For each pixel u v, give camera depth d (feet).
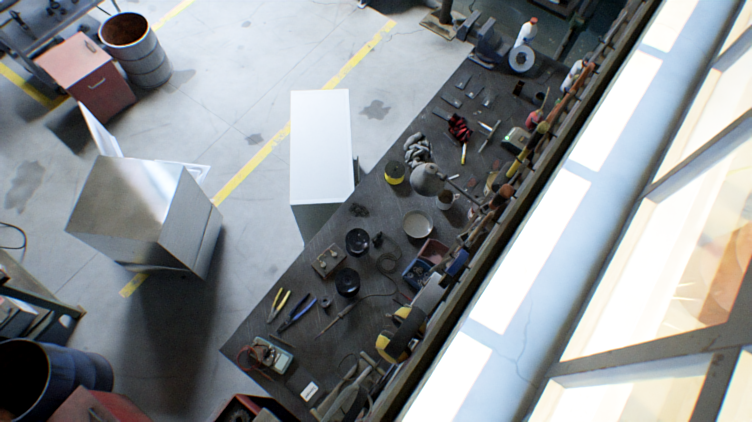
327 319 6.489
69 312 8.942
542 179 3.321
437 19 13.057
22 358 7.846
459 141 7.846
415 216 7.174
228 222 10.248
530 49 8.328
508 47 8.369
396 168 7.321
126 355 8.980
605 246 2.688
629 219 2.713
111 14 12.012
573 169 2.908
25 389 8.125
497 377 2.358
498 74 8.508
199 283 9.636
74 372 7.585
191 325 9.262
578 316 2.460
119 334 9.146
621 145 2.997
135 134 11.166
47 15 10.607
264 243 10.060
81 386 7.285
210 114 11.484
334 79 12.074
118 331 9.170
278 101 11.718
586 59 7.909
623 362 1.638
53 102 11.496
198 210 8.733
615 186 2.863
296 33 12.734
